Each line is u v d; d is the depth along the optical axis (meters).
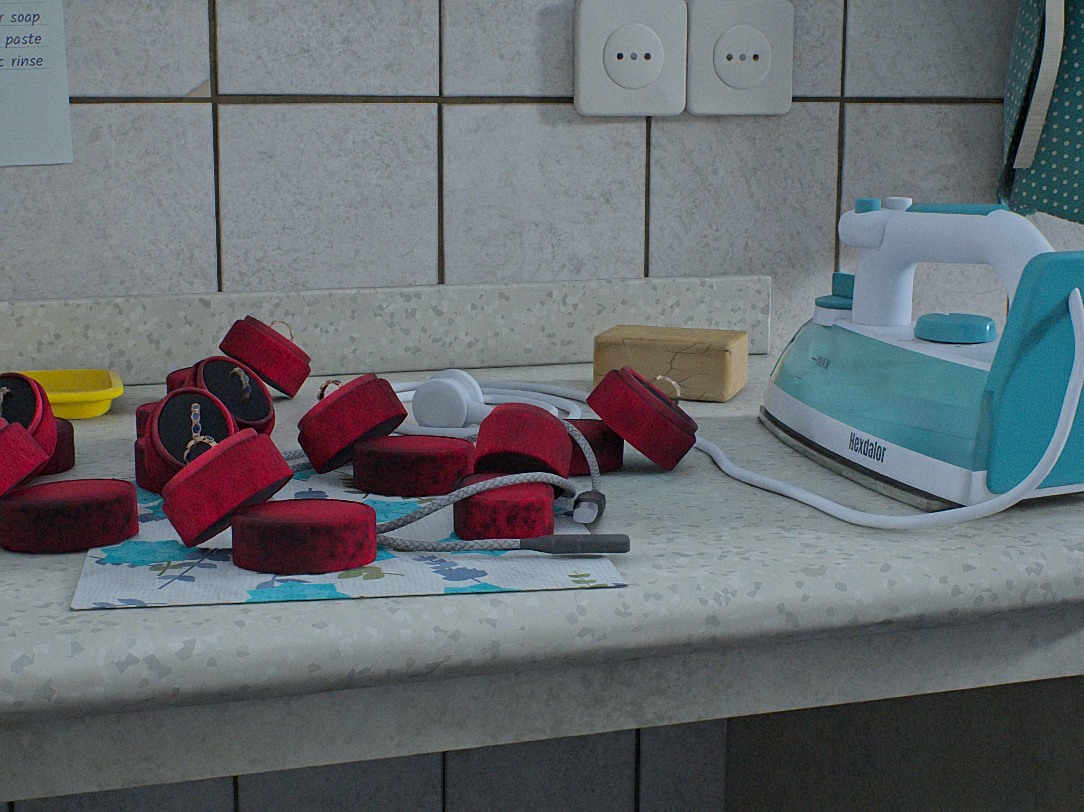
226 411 0.849
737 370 1.135
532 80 1.238
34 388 0.897
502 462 0.821
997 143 1.365
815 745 1.230
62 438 0.921
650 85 1.255
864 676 0.811
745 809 1.353
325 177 1.206
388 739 0.742
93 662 0.655
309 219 1.208
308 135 1.196
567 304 1.259
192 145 1.173
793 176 1.316
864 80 1.319
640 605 0.724
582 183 1.265
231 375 0.952
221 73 1.171
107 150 1.157
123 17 1.144
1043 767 0.960
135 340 1.167
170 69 1.160
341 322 1.209
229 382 0.951
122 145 1.159
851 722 1.176
